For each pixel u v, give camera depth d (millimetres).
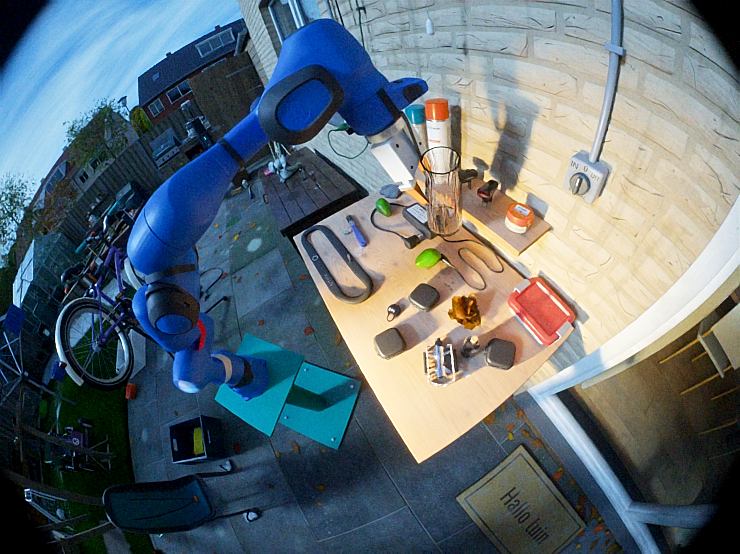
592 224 382
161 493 711
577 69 224
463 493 890
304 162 2091
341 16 576
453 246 796
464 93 499
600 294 430
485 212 566
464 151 643
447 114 528
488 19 289
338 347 1590
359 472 1088
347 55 219
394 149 331
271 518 944
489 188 527
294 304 1885
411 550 745
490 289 671
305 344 1653
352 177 1791
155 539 689
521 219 471
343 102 268
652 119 153
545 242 542
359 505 966
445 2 325
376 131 320
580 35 170
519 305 558
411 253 817
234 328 1871
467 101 509
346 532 868
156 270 301
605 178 295
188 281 369
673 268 217
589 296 465
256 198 3150
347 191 1606
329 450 1193
